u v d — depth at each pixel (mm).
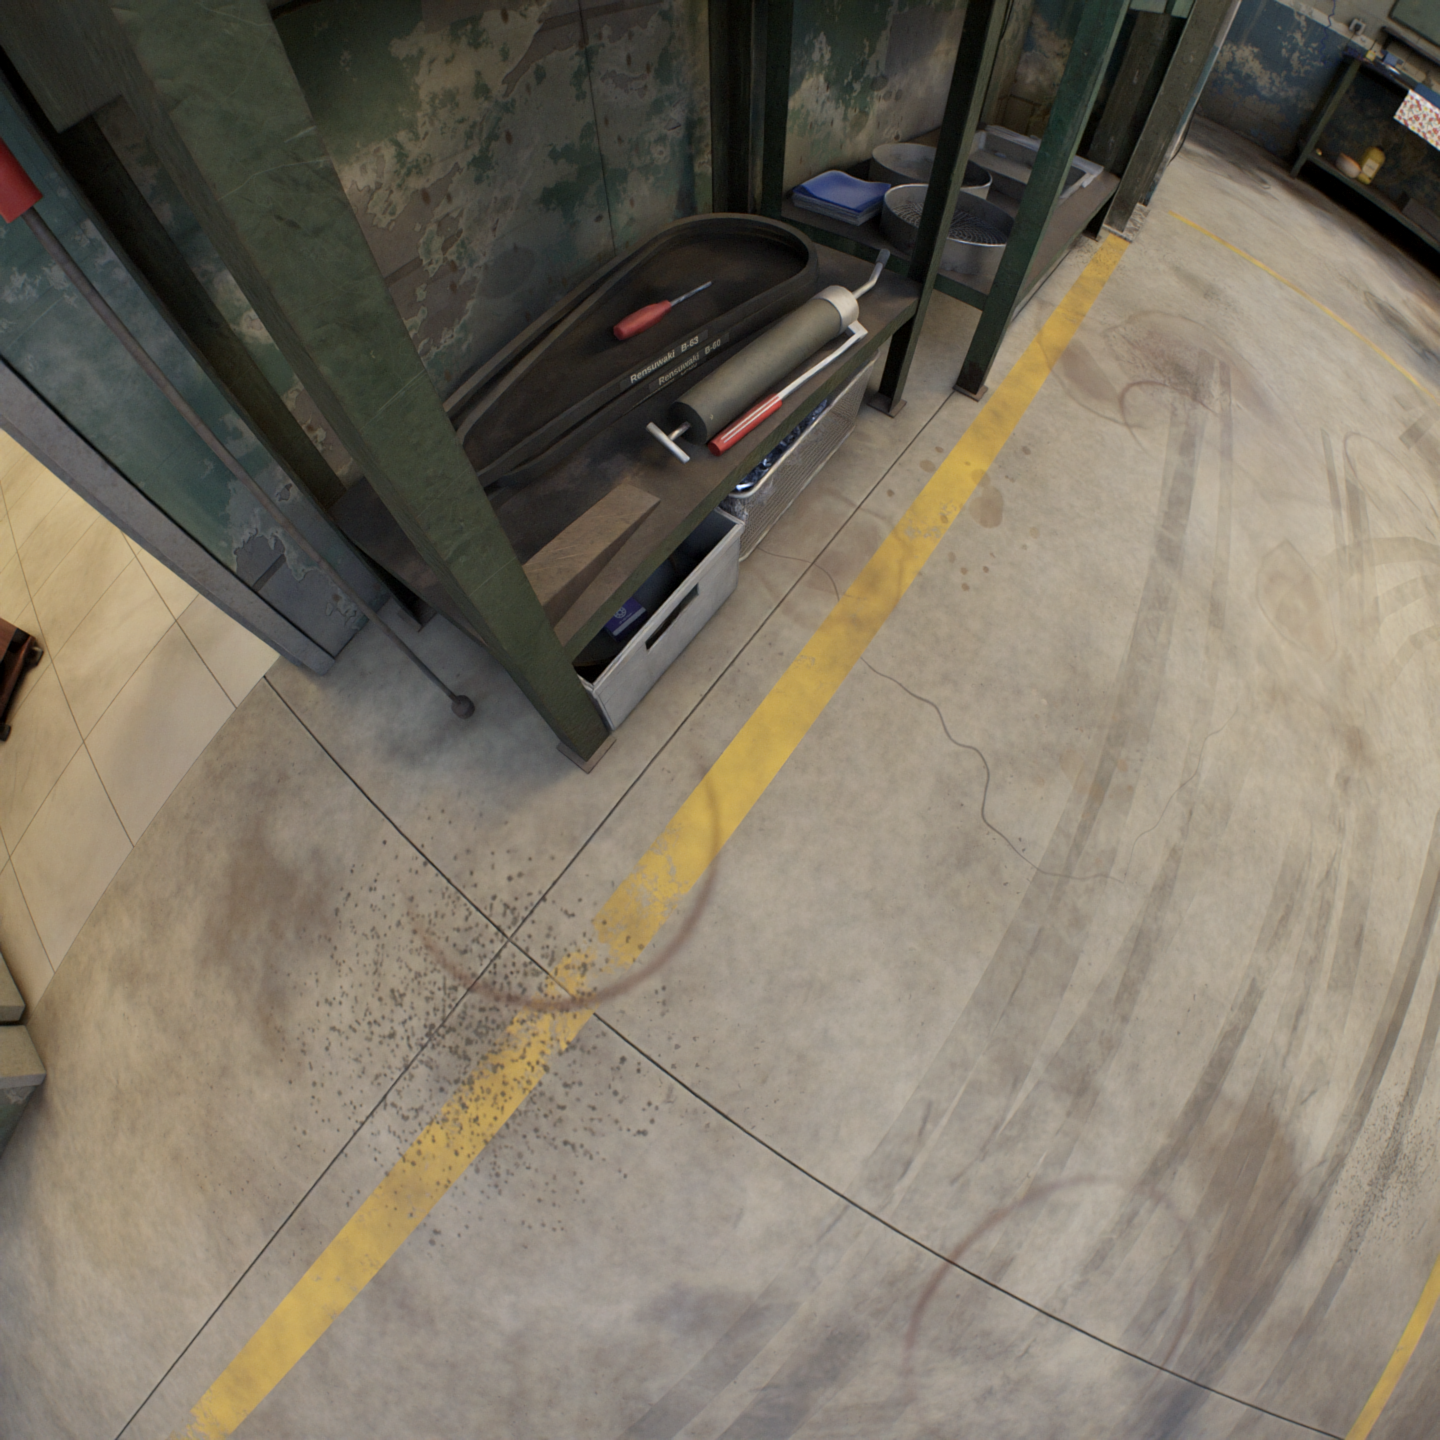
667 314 702
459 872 694
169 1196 527
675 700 764
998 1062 593
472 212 540
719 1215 547
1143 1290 463
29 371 278
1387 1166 456
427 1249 529
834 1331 487
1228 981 597
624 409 605
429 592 554
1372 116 1444
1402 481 931
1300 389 1034
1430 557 844
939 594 809
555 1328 496
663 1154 575
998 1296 487
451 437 280
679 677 775
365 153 398
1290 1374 362
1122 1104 559
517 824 714
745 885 681
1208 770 701
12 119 152
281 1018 628
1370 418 1017
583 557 526
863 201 855
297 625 712
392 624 823
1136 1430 380
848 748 734
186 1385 413
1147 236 1290
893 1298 499
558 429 572
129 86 84
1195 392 994
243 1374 435
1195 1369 402
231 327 415
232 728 775
